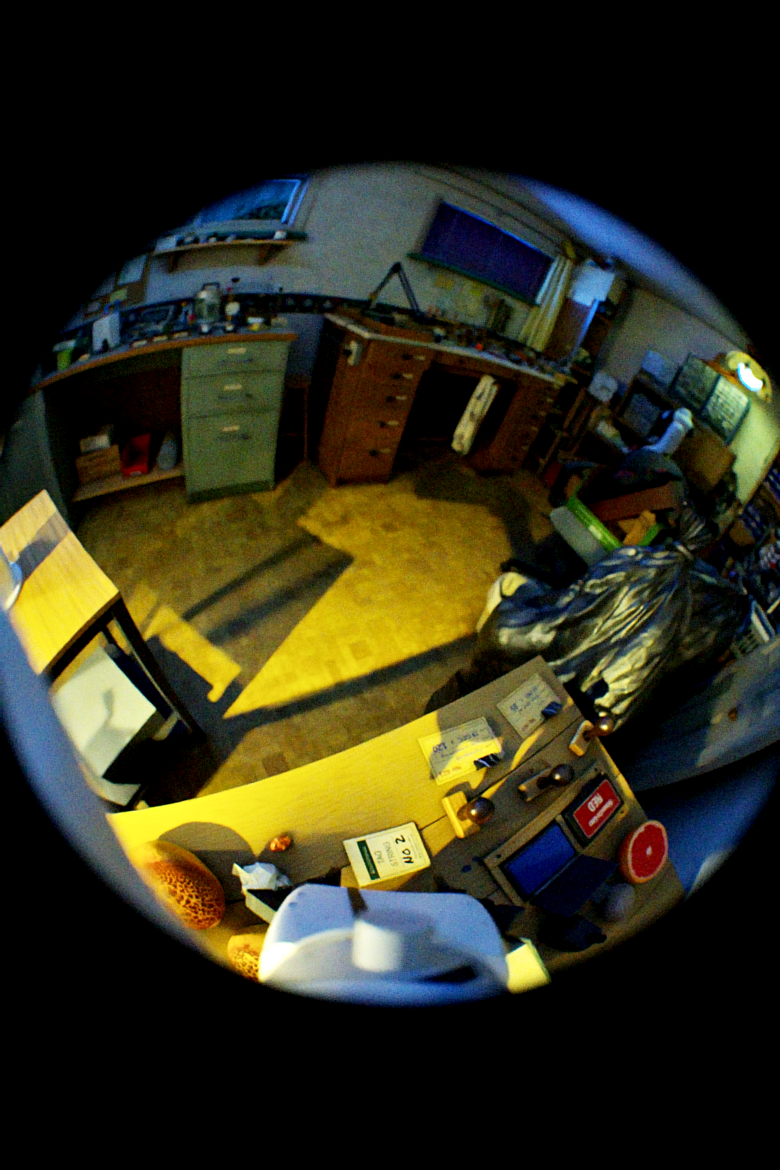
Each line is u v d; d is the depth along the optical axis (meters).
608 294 1.667
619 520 1.595
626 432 2.569
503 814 0.375
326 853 0.298
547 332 2.233
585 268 1.671
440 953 0.053
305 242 1.166
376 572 1.637
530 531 2.264
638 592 0.610
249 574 1.427
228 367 1.158
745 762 0.516
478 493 2.388
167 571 1.302
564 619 0.683
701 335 1.534
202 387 1.161
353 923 0.087
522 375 1.891
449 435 2.771
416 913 0.060
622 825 0.380
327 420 1.856
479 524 2.133
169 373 1.386
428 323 1.291
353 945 0.055
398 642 1.420
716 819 0.429
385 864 0.298
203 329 0.980
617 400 2.558
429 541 1.888
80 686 0.670
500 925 0.110
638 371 2.069
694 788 0.672
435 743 0.423
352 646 1.350
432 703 1.151
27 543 0.375
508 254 1.589
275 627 1.304
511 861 0.320
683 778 0.547
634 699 0.578
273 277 1.278
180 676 1.050
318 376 1.853
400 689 1.284
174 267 0.904
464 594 1.701
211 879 0.211
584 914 0.270
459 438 2.105
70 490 1.150
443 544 1.905
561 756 0.450
